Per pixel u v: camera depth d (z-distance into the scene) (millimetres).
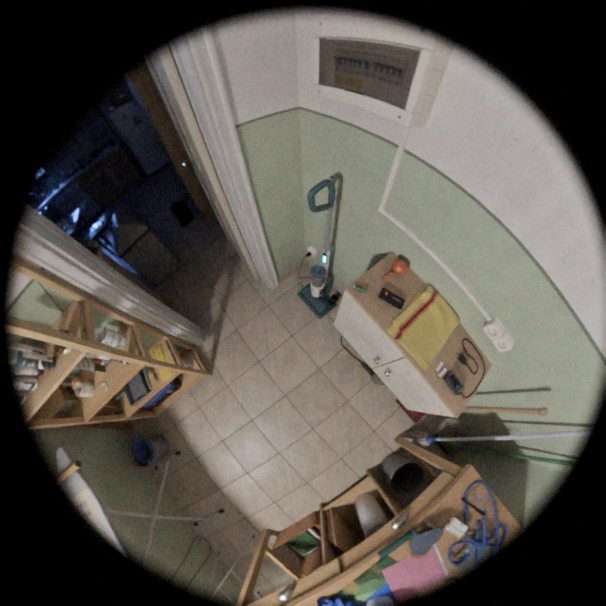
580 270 237
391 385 1056
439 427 1360
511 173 275
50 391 396
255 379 1538
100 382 738
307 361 1587
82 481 473
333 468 1290
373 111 365
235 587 768
